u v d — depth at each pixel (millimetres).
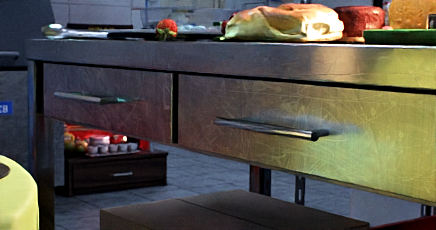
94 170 3780
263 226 1317
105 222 1415
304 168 793
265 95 840
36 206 603
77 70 1235
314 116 777
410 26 955
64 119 1288
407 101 676
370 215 2207
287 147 814
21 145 3223
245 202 1512
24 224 538
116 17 4301
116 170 3857
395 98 687
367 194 2213
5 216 522
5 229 521
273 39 906
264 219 1370
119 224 1374
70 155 3855
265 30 912
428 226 1926
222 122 844
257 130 794
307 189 4013
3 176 655
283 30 898
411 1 951
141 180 3954
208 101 932
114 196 3754
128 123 1102
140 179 3950
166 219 1357
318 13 893
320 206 3600
